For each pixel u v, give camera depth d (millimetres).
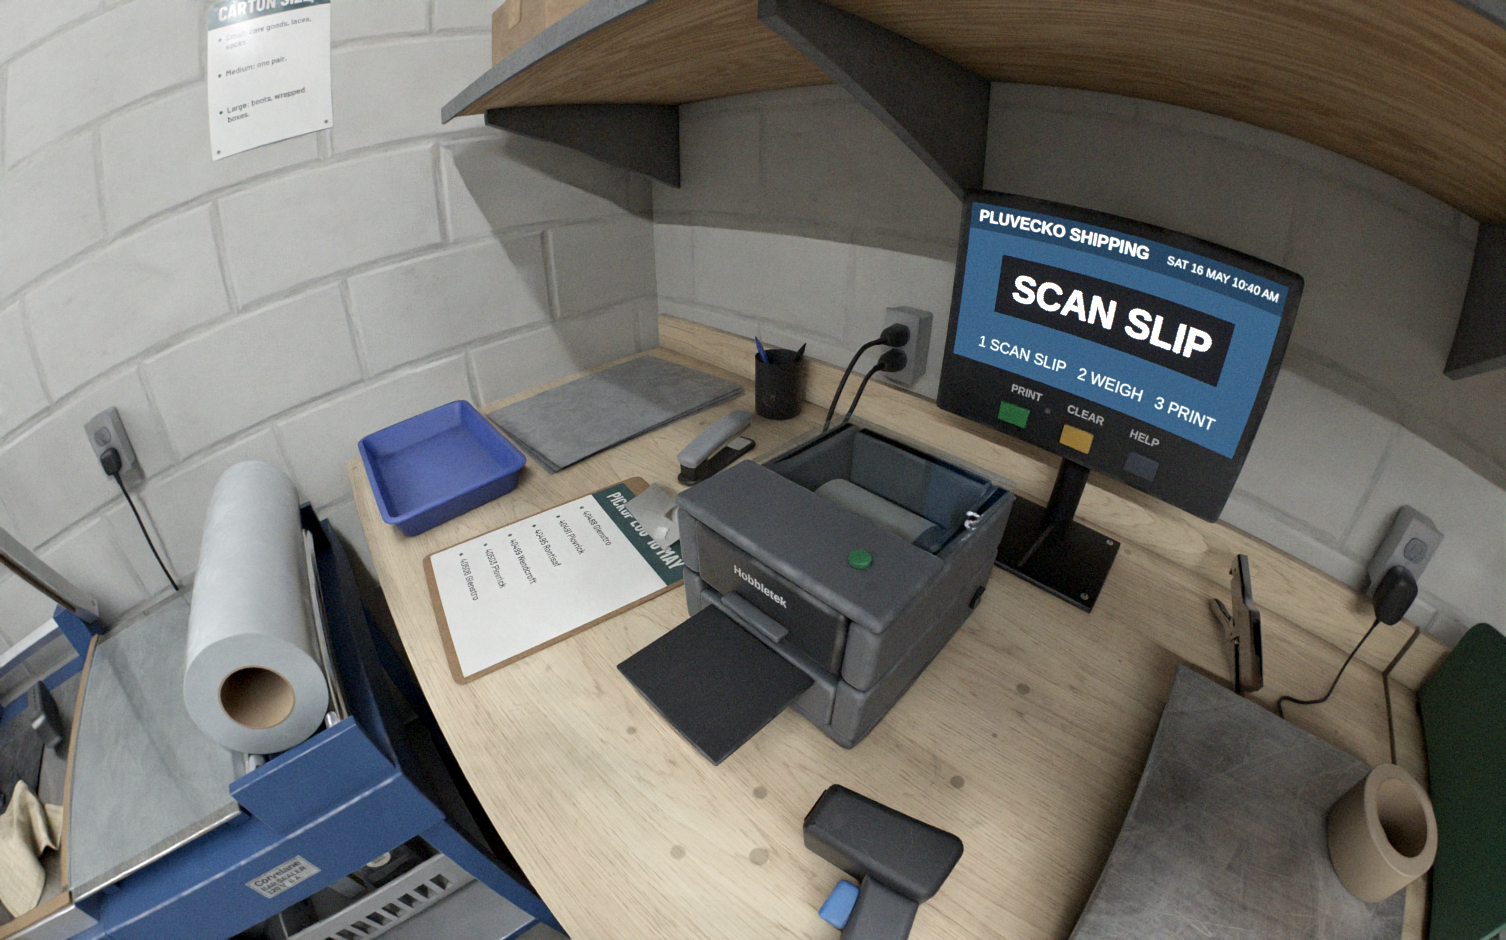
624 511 664
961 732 407
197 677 266
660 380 1026
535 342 1017
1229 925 184
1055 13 250
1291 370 411
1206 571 549
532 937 824
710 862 316
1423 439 296
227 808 278
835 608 327
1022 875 295
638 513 654
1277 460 456
